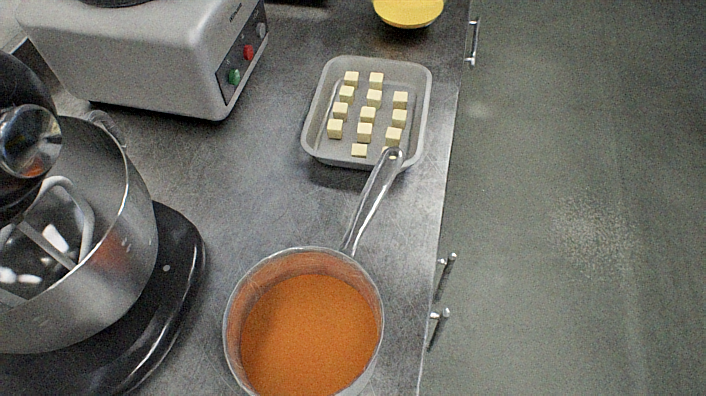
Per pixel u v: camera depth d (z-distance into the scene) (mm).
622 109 1849
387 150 491
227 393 451
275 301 485
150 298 473
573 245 1492
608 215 1557
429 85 657
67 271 481
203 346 479
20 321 318
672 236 1506
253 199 587
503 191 1622
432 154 626
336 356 451
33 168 265
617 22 2187
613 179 1645
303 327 468
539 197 1605
